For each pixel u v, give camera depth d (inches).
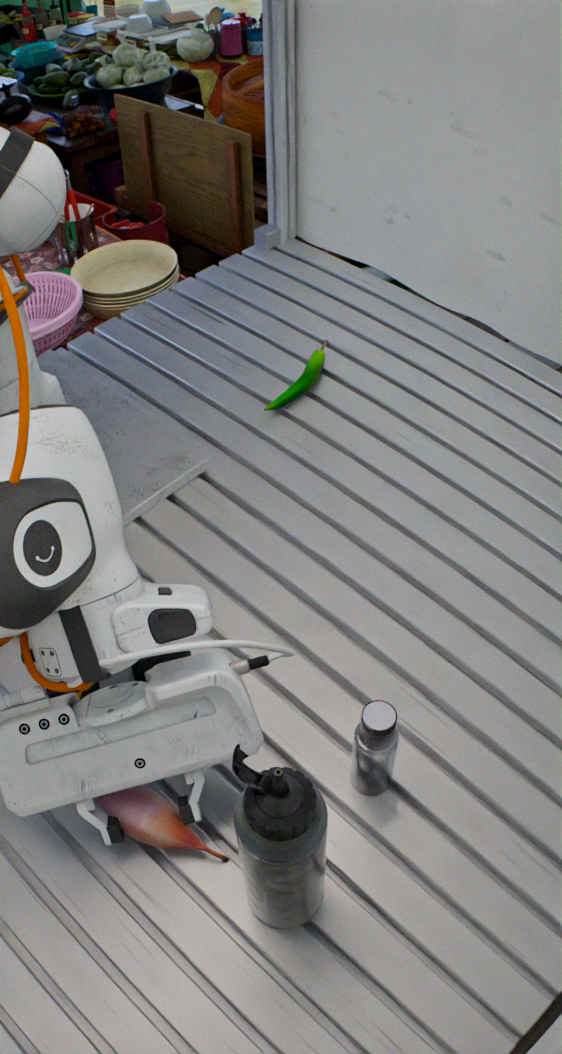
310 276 43.07
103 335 40.89
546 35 26.56
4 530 17.98
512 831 27.38
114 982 25.18
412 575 32.55
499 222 35.58
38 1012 24.69
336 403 37.52
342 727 29.32
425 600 31.92
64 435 20.52
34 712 24.22
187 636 23.16
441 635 31.14
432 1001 24.78
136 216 111.68
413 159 36.16
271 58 35.25
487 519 33.94
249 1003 24.84
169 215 94.87
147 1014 25.15
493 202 34.92
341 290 42.32
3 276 16.75
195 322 40.99
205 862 27.02
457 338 40.45
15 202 21.86
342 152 38.55
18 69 107.55
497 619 31.48
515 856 26.96
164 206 94.29
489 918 25.99
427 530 33.64
